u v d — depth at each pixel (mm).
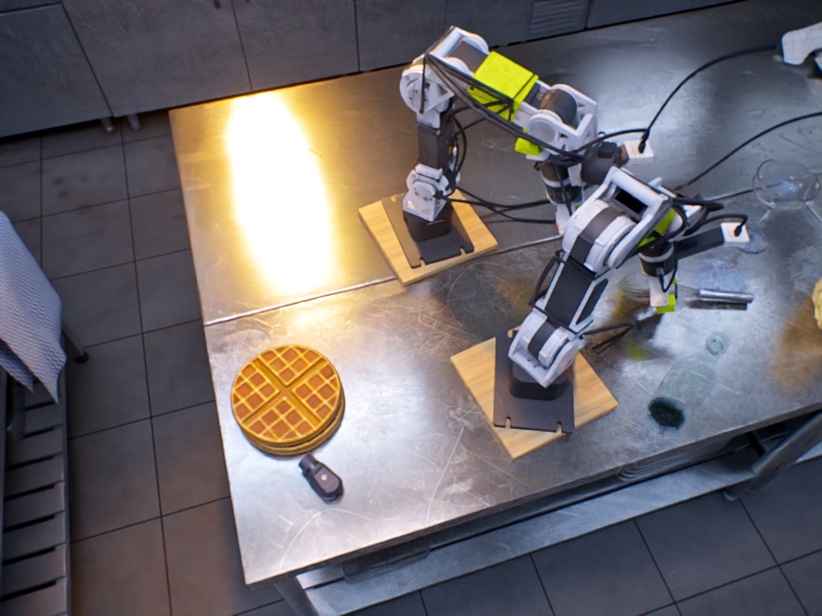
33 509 1608
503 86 940
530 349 997
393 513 1001
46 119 2430
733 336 1181
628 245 836
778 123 1496
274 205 1346
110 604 1667
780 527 1787
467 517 1013
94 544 1748
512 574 1715
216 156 1423
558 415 1067
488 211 1341
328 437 1068
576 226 839
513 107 943
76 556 1731
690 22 1709
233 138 1454
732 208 1351
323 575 1520
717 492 1839
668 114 1510
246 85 2554
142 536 1760
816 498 1832
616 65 1608
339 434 1071
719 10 1740
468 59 955
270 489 1020
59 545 1573
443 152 1109
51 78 2314
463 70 936
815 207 1355
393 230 1293
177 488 1833
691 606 1675
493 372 1120
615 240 823
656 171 1408
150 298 2186
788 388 1124
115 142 2596
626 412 1097
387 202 1321
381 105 1519
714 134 1474
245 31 2379
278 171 1399
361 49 2581
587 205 862
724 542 1764
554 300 957
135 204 2416
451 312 1204
